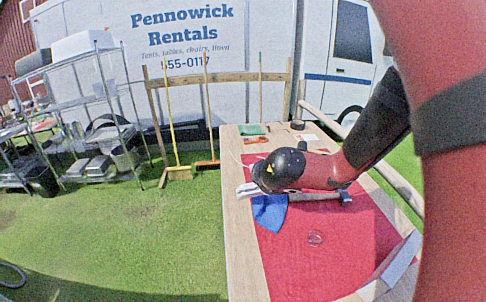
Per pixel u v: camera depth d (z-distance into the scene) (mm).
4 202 1371
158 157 2346
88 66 1605
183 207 1603
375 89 219
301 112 1937
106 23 1390
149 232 1348
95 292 851
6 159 1196
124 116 2046
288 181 354
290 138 1119
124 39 1536
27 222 1211
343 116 2336
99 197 1661
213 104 2124
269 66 1928
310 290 384
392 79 180
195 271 1087
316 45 1772
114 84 1337
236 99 2120
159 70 1803
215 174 2022
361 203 630
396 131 205
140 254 1167
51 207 1452
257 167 474
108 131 1666
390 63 1903
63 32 1304
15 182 1414
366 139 252
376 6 67
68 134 1474
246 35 1704
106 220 1411
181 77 1528
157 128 1801
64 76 1594
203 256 1193
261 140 1062
